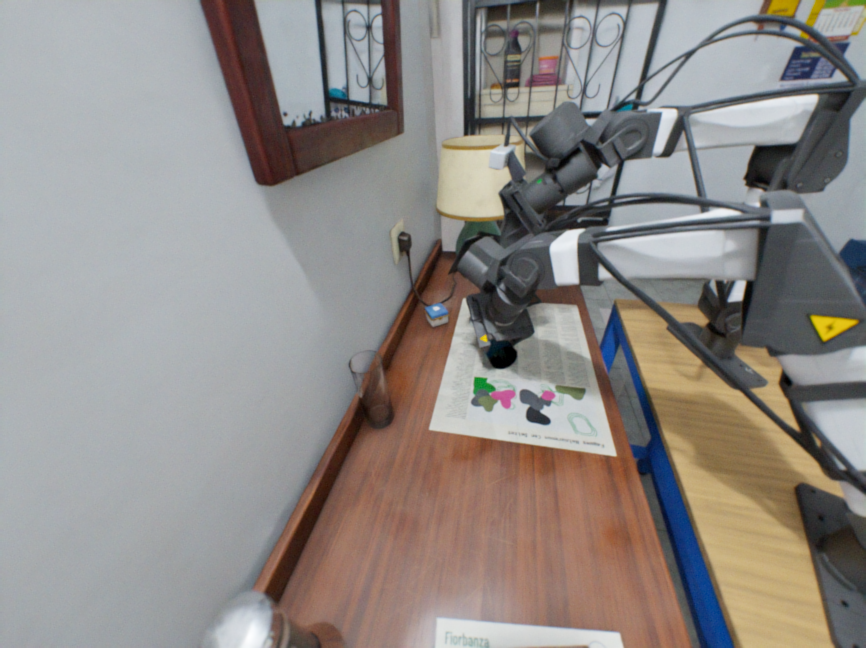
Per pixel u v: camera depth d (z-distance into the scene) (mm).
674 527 967
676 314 794
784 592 361
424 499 444
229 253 295
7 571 172
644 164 1741
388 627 339
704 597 396
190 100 250
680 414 559
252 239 321
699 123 429
